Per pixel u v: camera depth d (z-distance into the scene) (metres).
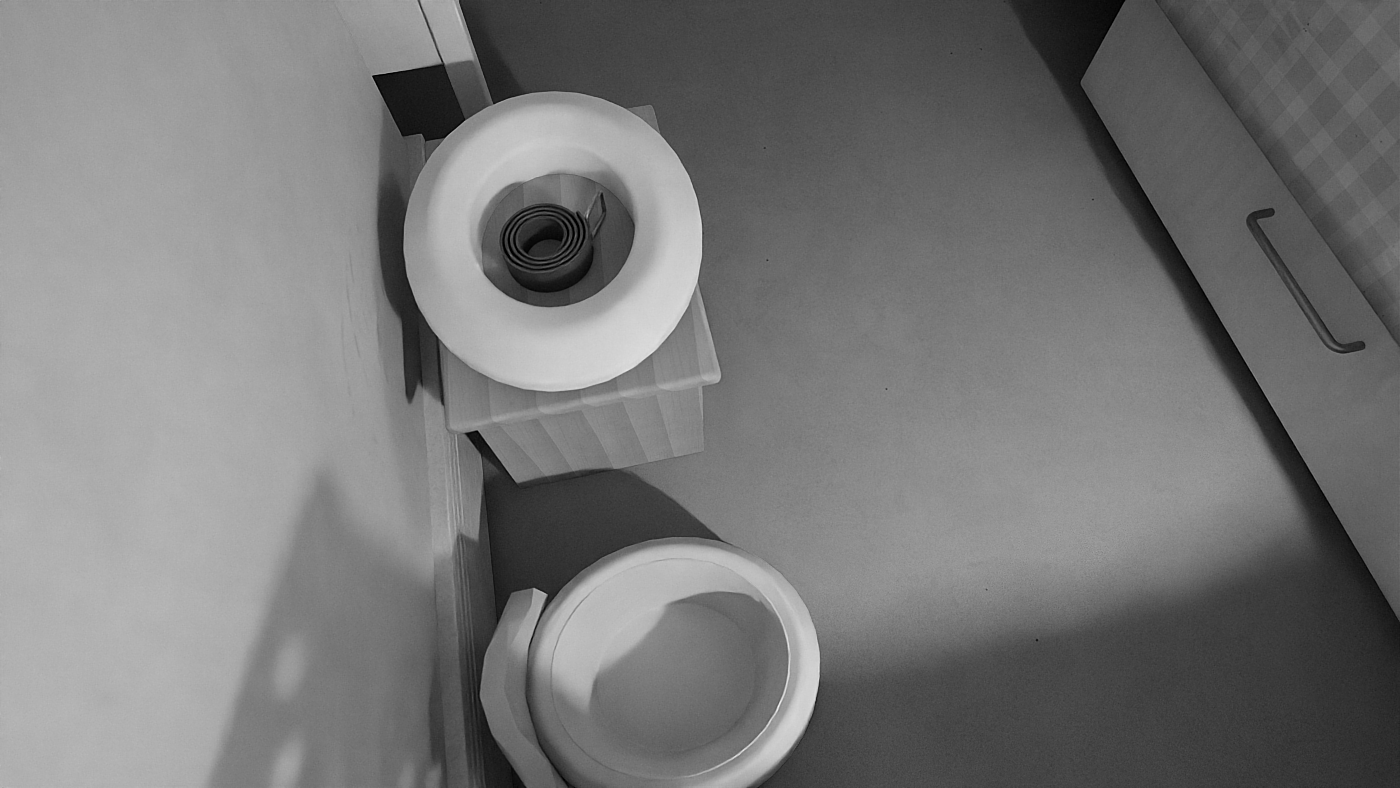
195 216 0.421
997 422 0.941
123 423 0.330
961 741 0.786
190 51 0.452
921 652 0.824
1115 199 1.091
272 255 0.507
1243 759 0.778
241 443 0.422
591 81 1.194
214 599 0.369
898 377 0.968
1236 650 0.824
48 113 0.322
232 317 0.439
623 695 0.791
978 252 1.052
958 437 0.932
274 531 0.438
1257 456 0.921
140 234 0.368
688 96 1.180
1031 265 1.042
